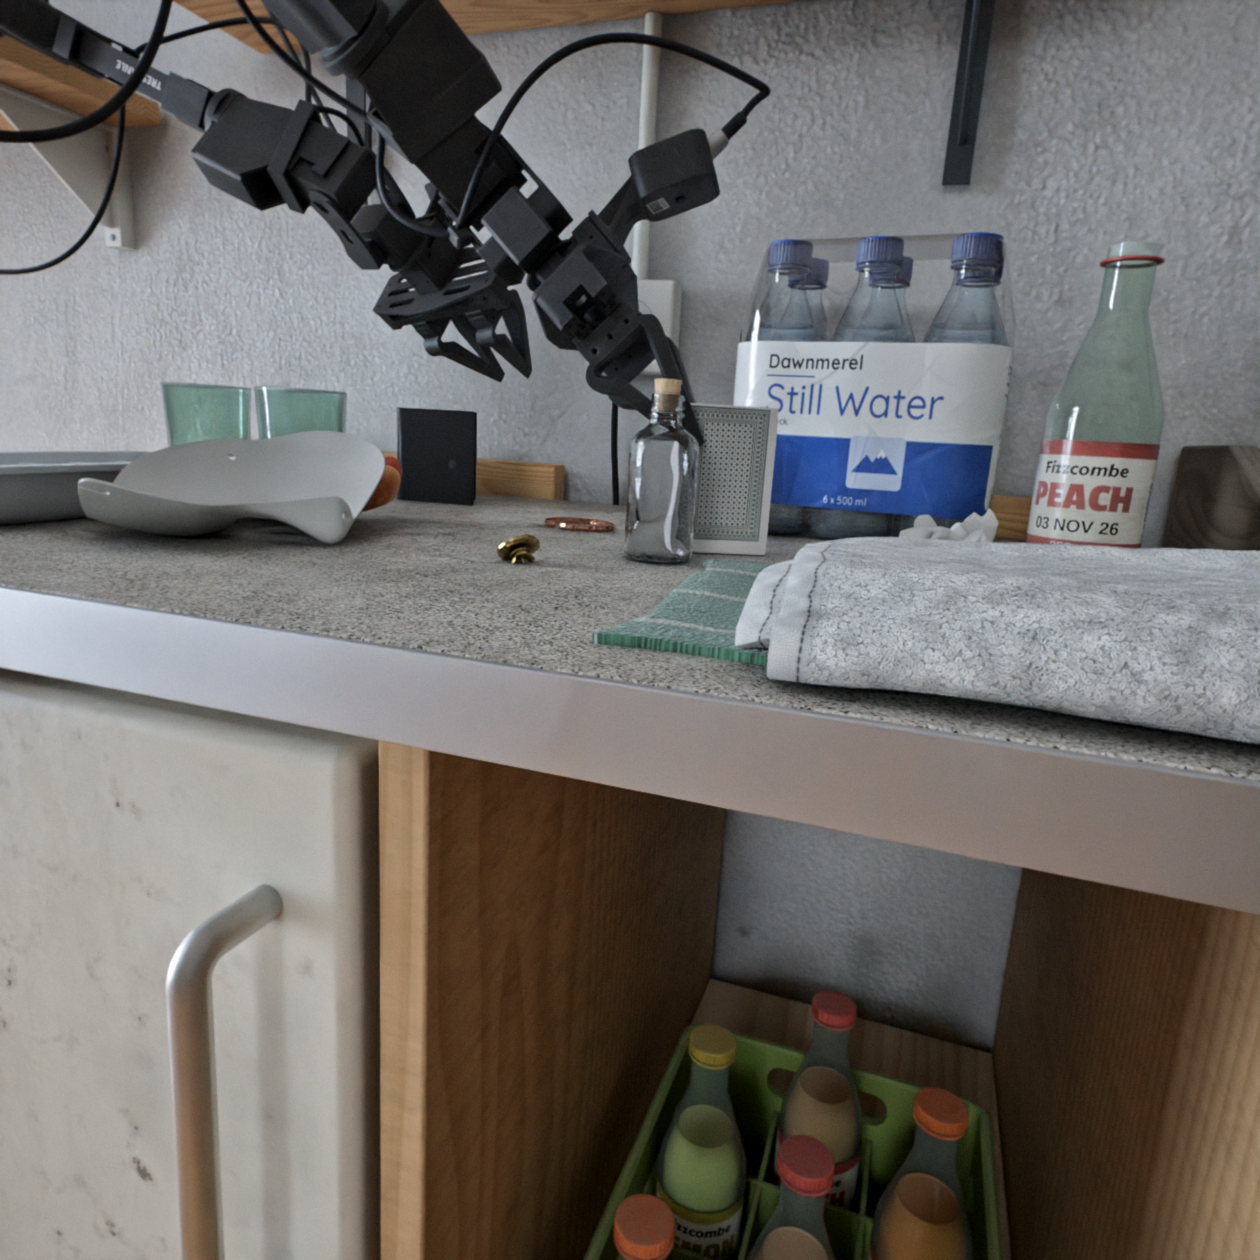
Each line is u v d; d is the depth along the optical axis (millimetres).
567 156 848
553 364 892
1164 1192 354
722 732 245
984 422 589
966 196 741
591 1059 561
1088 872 219
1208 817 208
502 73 854
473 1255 418
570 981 502
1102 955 492
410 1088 351
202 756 347
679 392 476
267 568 403
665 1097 612
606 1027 584
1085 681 223
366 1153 370
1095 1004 493
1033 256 733
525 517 692
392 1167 363
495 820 379
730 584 409
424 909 332
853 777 235
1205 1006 334
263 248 986
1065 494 477
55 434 1142
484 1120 410
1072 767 216
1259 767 213
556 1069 498
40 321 1112
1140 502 470
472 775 353
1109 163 703
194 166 994
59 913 395
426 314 736
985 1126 601
